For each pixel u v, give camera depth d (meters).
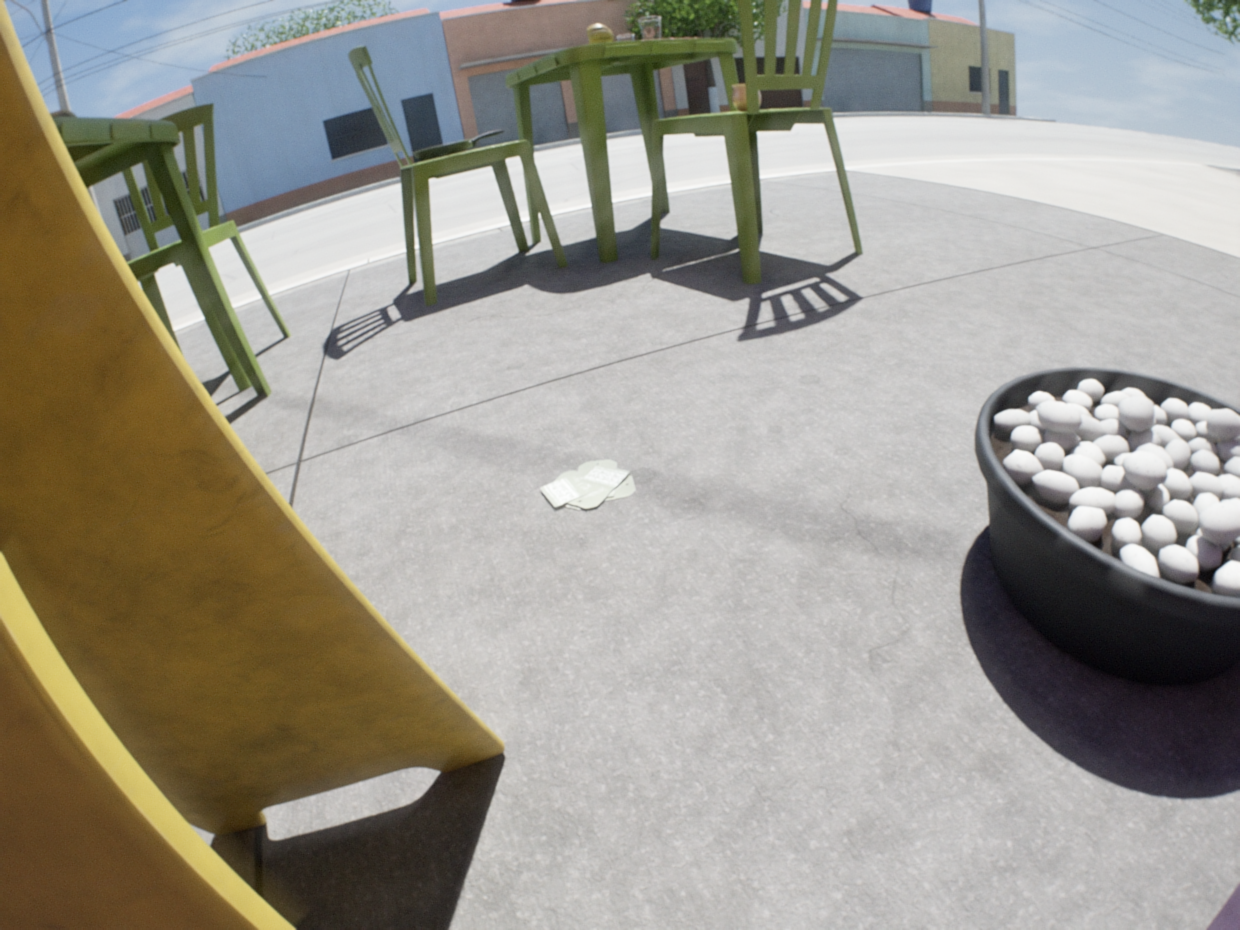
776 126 1.564
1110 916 0.260
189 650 0.245
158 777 0.308
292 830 0.416
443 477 0.887
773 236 1.964
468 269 2.172
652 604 0.612
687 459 0.836
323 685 0.308
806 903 0.336
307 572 0.246
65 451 0.156
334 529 0.806
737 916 0.337
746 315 1.302
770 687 0.502
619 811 0.421
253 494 0.207
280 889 0.367
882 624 0.539
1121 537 0.388
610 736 0.483
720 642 0.556
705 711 0.492
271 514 0.217
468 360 1.303
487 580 0.676
